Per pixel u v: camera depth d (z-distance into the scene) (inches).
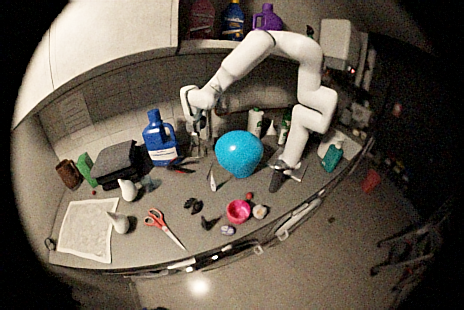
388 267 14.77
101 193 16.72
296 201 19.40
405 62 28.45
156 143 20.93
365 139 40.90
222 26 15.96
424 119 29.57
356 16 22.87
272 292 27.03
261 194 20.58
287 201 19.46
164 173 22.97
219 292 27.25
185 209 17.64
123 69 15.36
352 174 72.41
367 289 15.94
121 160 16.86
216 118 31.41
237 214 17.54
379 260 24.03
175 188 20.51
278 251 39.68
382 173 71.96
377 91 50.70
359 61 28.89
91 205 13.89
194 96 16.54
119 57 8.10
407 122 47.23
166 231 14.16
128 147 19.40
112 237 11.40
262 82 30.69
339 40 21.51
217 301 24.45
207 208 18.15
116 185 17.92
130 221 14.34
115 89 16.55
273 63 28.37
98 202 14.87
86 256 6.90
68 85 6.73
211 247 13.60
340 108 58.12
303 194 20.48
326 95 13.75
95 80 13.00
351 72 27.67
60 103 9.30
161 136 20.77
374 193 56.94
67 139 13.72
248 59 12.20
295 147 22.32
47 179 8.22
